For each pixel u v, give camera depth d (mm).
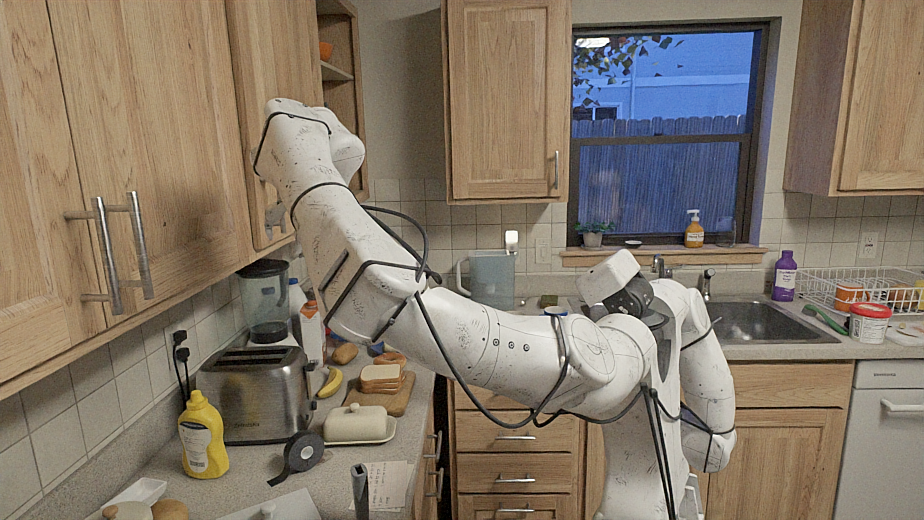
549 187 1938
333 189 622
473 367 577
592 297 806
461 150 1919
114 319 661
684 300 949
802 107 2075
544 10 1811
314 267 579
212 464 1122
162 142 770
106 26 661
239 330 1709
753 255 2282
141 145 722
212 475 1126
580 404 639
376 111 2214
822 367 1748
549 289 2340
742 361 1774
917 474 1836
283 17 1260
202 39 897
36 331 546
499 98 1875
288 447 1123
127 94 695
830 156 1914
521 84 1862
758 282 2300
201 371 1220
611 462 861
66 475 991
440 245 2334
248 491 1087
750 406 1789
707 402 987
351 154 776
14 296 529
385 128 2228
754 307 2201
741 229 2365
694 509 909
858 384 1763
